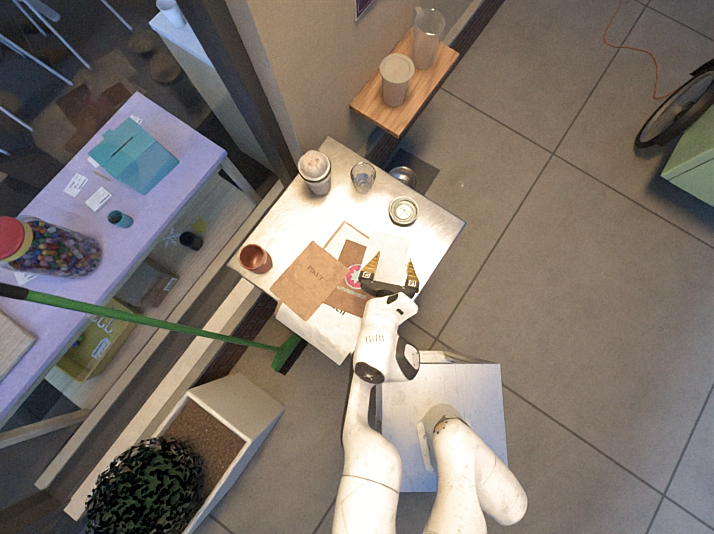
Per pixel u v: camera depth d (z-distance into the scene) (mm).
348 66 1068
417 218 1021
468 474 666
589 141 2160
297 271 984
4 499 1724
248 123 1063
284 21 718
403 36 1293
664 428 1813
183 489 1029
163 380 1420
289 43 772
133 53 2273
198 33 732
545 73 2262
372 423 1809
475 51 2294
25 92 2207
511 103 2213
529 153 2140
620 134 2172
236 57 753
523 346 1896
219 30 676
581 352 1891
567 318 1929
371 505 512
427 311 1933
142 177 1192
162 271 1616
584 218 2054
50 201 1252
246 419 1396
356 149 1596
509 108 2205
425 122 2181
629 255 2008
